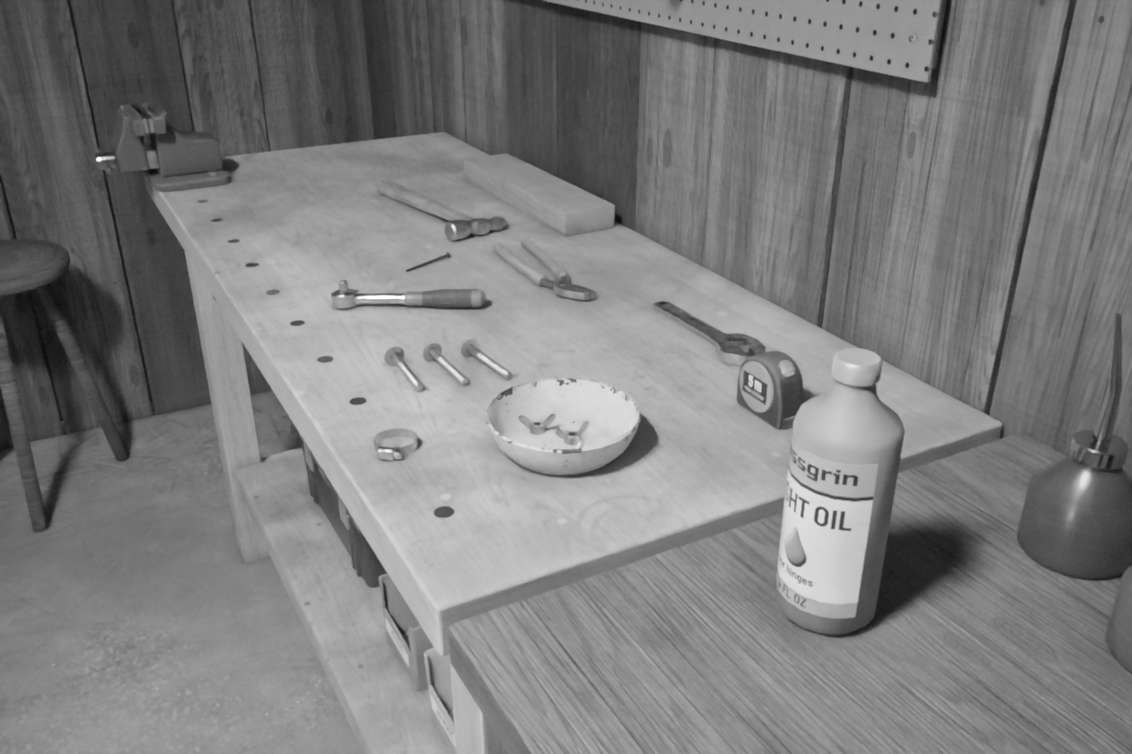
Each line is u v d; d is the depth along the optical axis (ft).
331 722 6.111
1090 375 3.125
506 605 2.577
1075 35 2.935
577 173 5.722
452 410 3.507
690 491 3.049
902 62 3.402
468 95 6.829
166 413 9.599
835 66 3.774
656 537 2.847
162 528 7.917
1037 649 2.432
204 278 5.014
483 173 5.892
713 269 4.734
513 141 6.354
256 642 6.745
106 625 6.899
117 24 8.165
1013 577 2.680
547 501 2.999
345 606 5.815
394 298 4.304
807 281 4.168
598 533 2.854
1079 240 3.061
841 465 2.247
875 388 2.266
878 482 2.272
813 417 2.294
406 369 3.701
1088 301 3.077
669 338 4.053
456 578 2.671
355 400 3.571
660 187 4.999
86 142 8.395
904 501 3.002
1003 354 3.395
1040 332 3.250
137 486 8.458
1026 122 3.126
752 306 4.355
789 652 2.420
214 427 9.329
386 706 5.119
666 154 4.892
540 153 6.062
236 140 8.950
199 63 8.567
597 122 5.409
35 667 6.538
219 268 4.763
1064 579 2.673
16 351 8.773
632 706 2.262
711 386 3.674
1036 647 2.439
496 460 3.208
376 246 5.049
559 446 3.264
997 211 3.288
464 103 6.927
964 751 2.150
